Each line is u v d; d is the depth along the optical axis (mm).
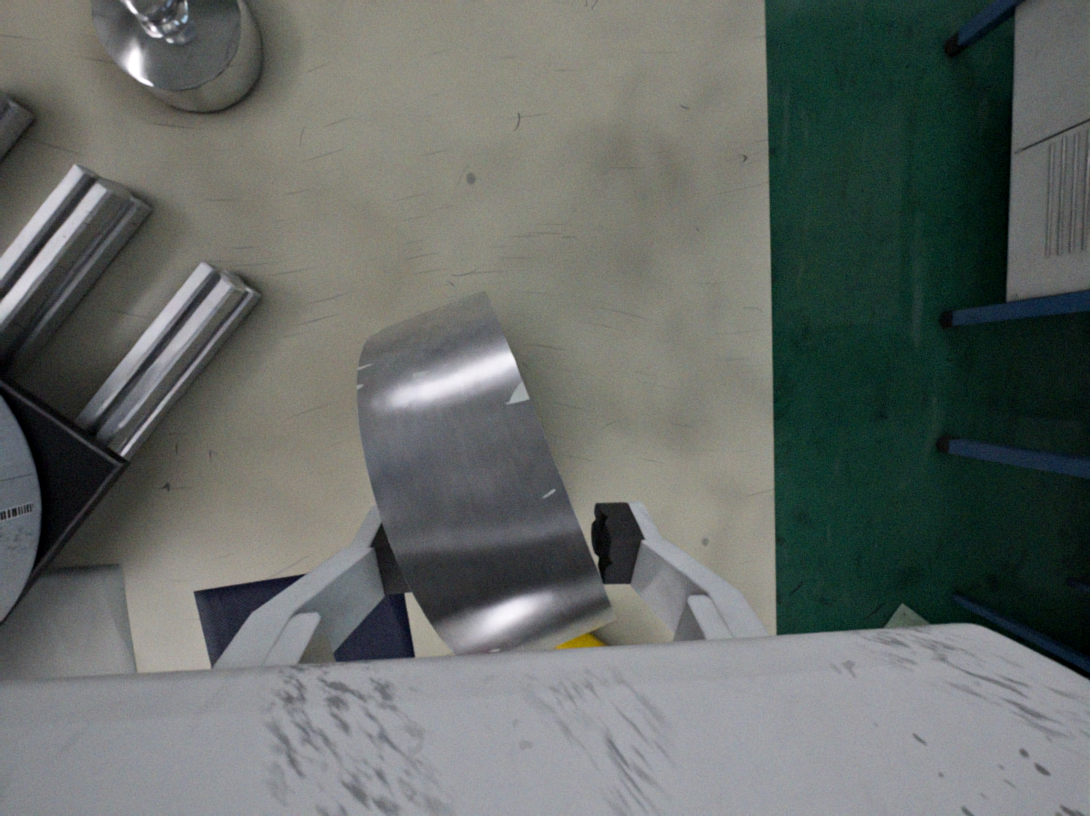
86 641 193
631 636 219
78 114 173
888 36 1050
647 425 209
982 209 1118
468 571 73
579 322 201
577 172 194
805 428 1131
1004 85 1091
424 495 73
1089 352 1191
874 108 1064
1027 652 59
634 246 200
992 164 1109
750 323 209
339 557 79
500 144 190
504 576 75
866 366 1130
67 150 174
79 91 173
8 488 150
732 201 202
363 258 189
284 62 179
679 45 193
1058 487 1224
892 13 1045
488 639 80
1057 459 908
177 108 177
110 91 174
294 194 184
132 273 181
